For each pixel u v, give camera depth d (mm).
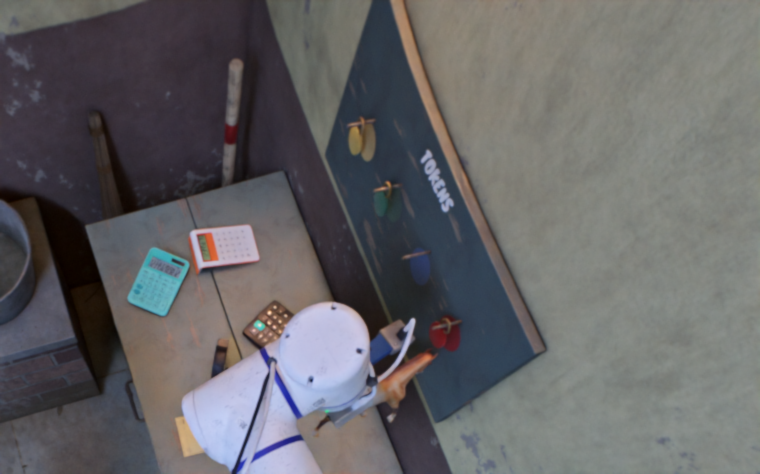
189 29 1351
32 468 2024
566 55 624
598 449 694
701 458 590
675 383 588
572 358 690
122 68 1383
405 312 997
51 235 1856
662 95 556
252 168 1650
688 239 551
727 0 527
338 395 659
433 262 873
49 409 2071
